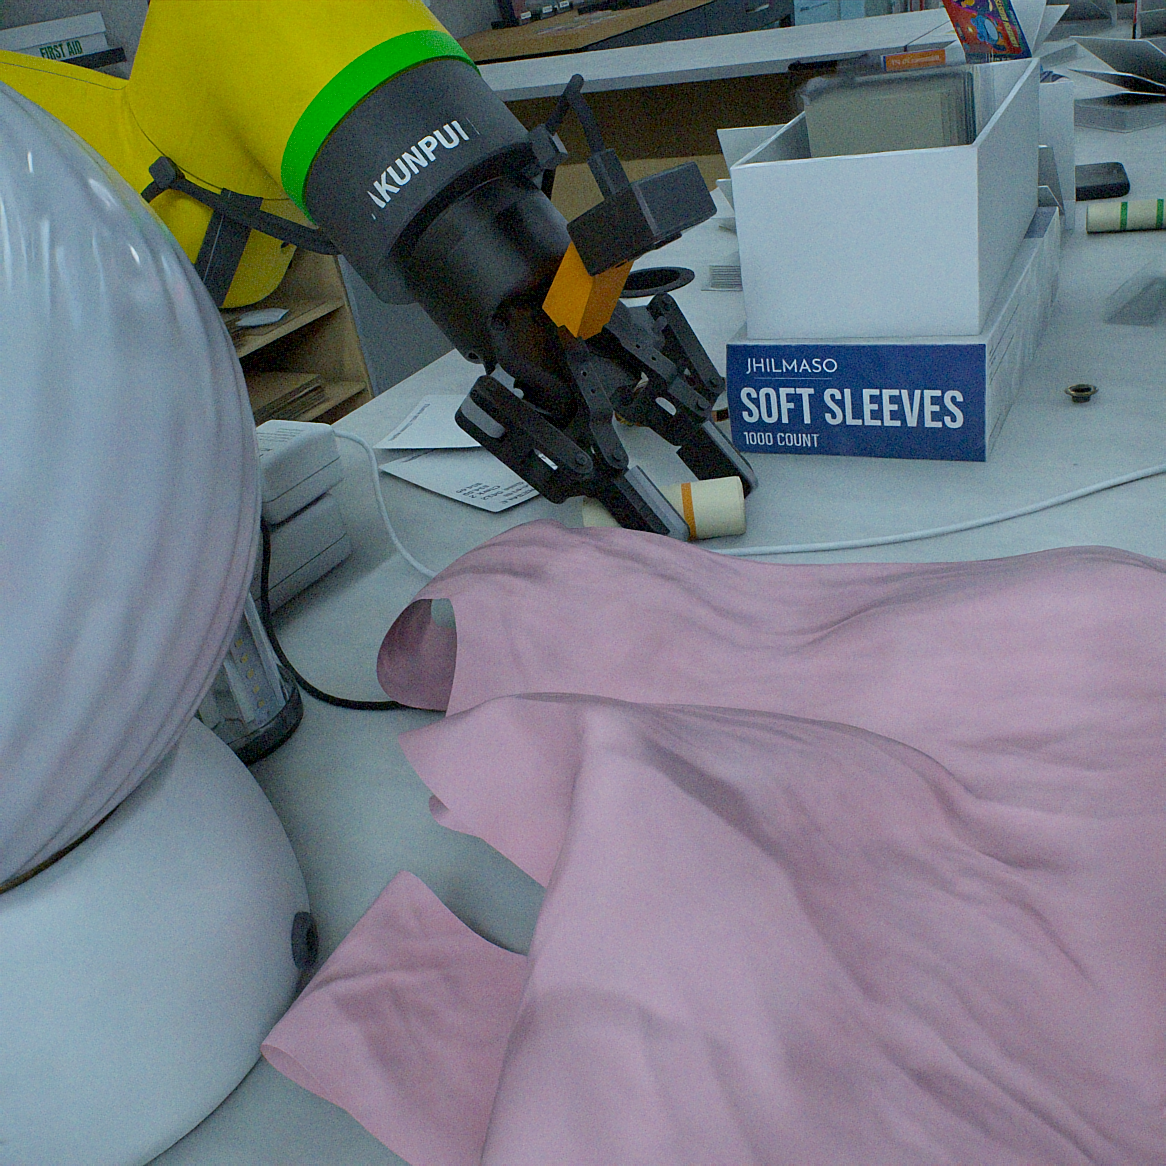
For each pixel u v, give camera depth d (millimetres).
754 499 559
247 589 281
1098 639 372
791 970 254
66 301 216
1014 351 593
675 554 477
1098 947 299
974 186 502
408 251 522
